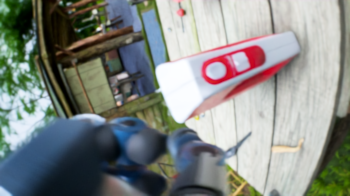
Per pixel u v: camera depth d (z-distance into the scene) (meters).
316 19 0.205
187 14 0.544
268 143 0.416
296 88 0.292
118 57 10.231
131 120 0.106
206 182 0.075
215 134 0.685
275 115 0.376
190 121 0.889
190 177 0.079
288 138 0.346
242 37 0.376
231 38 0.410
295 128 0.320
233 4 0.356
